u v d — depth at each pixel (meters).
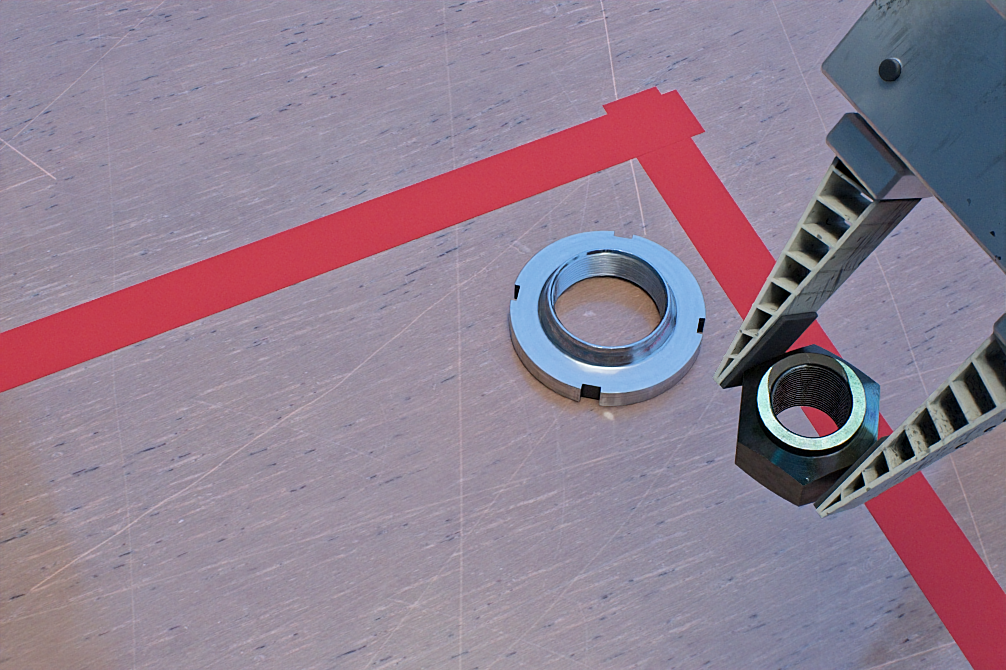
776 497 0.736
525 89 0.868
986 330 0.787
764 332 0.486
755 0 0.906
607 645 0.696
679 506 0.733
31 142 0.844
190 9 0.897
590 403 0.762
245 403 0.760
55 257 0.804
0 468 0.739
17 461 0.742
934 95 0.426
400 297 0.793
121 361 0.771
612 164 0.840
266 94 0.864
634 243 0.798
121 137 0.847
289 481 0.737
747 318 0.490
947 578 0.715
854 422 0.476
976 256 0.811
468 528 0.725
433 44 0.885
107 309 0.787
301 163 0.839
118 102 0.860
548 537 0.723
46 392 0.762
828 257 0.468
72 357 0.772
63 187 0.828
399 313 0.788
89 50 0.880
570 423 0.756
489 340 0.780
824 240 0.468
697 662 0.692
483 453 0.746
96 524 0.725
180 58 0.877
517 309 0.776
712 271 0.804
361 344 0.778
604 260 0.789
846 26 0.895
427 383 0.767
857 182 0.460
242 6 0.899
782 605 0.707
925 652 0.696
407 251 0.809
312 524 0.726
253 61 0.877
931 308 0.793
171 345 0.777
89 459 0.742
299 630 0.698
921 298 0.796
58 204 0.822
